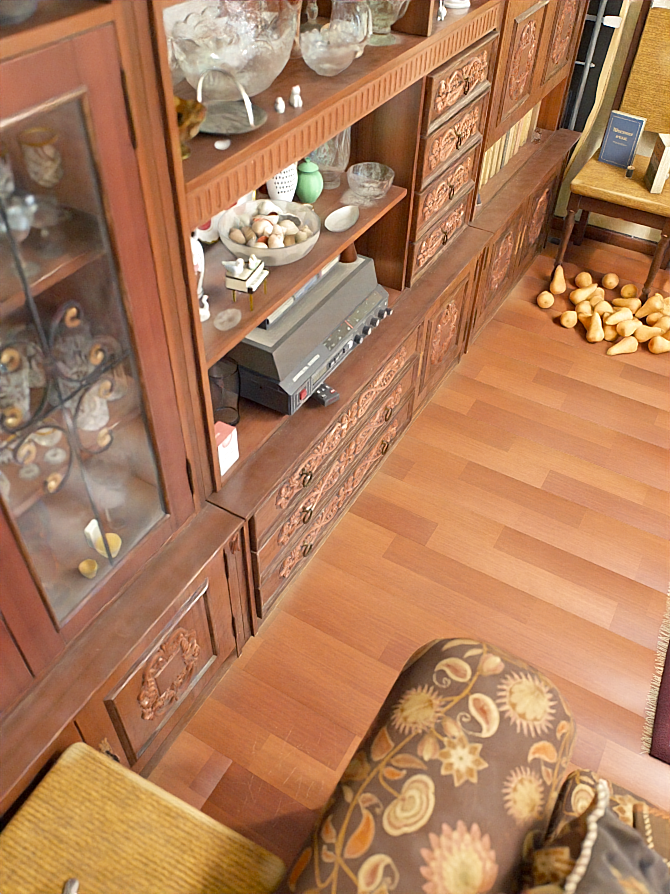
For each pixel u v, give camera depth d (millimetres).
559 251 3159
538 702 1152
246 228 1664
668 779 1737
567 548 2218
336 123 1485
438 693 1159
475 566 2163
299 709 1838
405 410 2424
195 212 1192
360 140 1951
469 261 2350
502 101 2323
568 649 1976
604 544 2232
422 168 1933
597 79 3092
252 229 1650
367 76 1518
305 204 1785
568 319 2988
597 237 3538
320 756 1756
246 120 1322
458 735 1103
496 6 1998
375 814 1035
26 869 1144
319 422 1794
